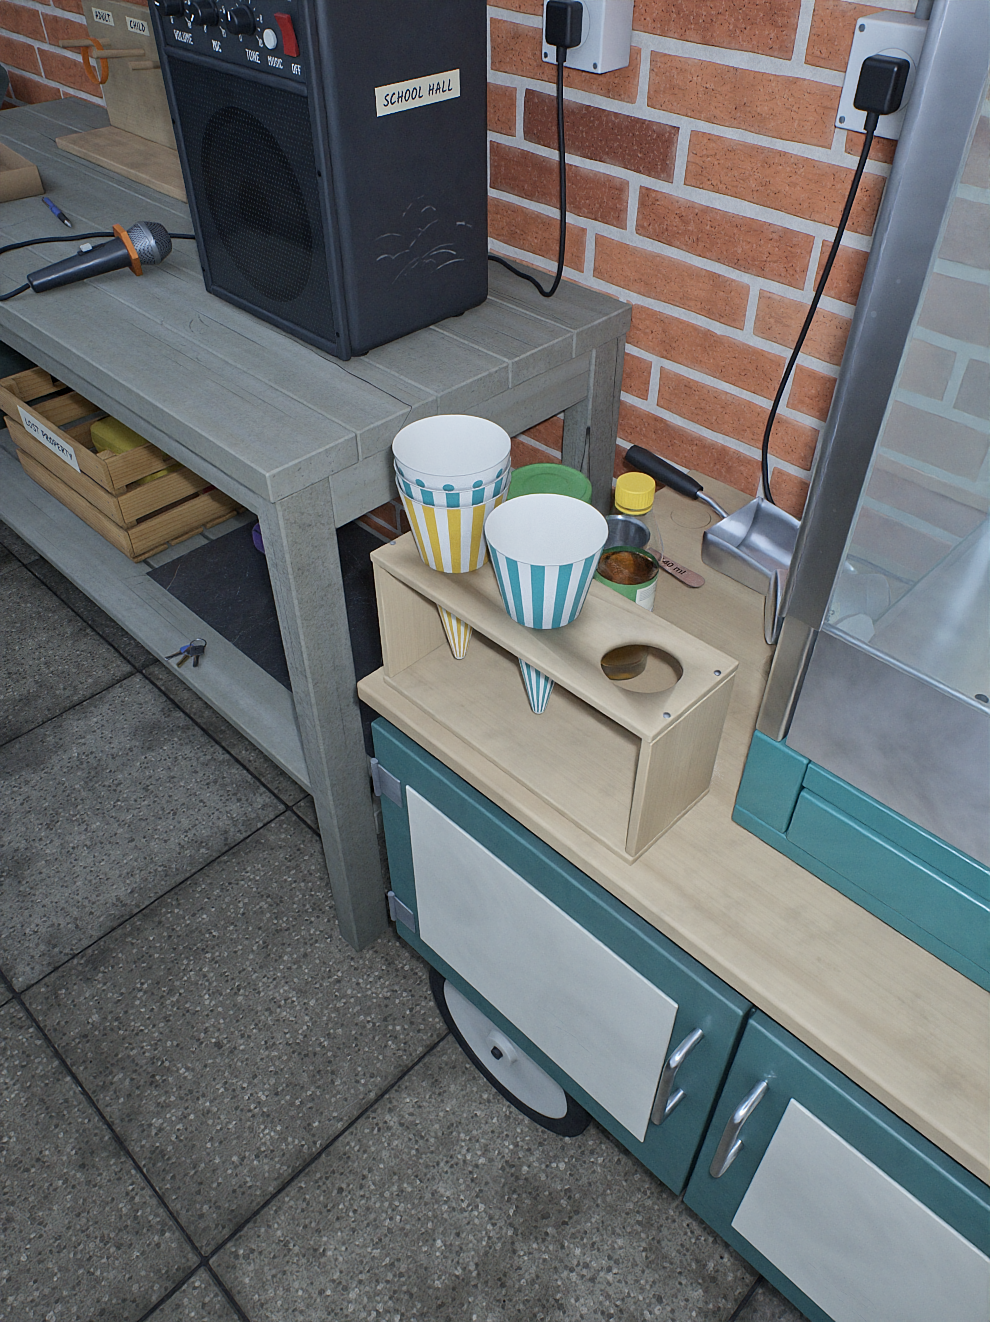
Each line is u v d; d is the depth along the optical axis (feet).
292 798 5.681
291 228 3.331
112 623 6.815
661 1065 2.786
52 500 6.171
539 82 3.761
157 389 3.398
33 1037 4.619
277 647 5.161
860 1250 2.497
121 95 5.361
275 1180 4.161
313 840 5.462
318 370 3.507
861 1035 2.174
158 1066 4.519
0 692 6.311
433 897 3.399
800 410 3.649
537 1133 4.309
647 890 2.449
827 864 2.349
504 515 2.434
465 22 3.155
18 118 5.896
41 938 5.005
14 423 5.967
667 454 4.218
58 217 4.597
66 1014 4.703
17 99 6.889
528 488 2.886
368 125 3.081
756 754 2.356
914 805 2.089
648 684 2.992
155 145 5.325
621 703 2.238
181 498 5.681
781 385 3.434
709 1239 4.004
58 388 6.161
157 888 5.228
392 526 6.113
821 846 2.333
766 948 2.331
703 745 2.449
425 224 3.437
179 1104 4.393
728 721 2.878
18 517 6.033
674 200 3.588
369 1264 3.933
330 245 3.205
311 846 5.432
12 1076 4.483
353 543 5.843
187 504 5.733
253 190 3.378
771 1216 2.759
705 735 2.423
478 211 3.585
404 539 2.701
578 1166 4.209
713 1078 2.623
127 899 5.177
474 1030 4.316
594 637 2.404
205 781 5.773
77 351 3.611
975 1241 2.139
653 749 2.212
